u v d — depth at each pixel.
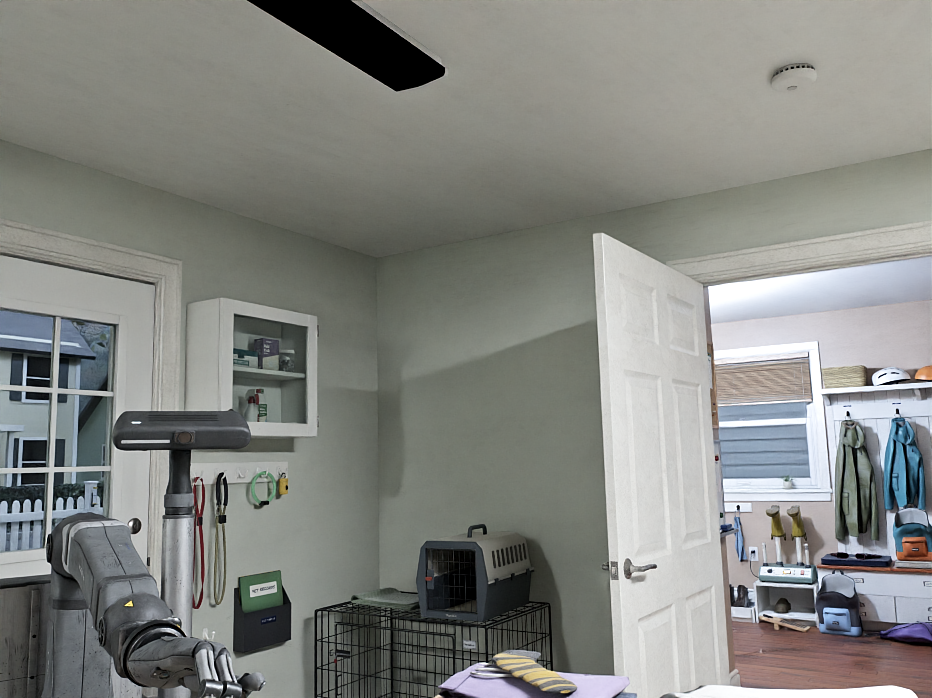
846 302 6.277
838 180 3.283
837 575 5.874
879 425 6.327
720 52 2.330
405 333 4.376
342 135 2.846
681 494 3.060
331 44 2.099
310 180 3.286
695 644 3.013
